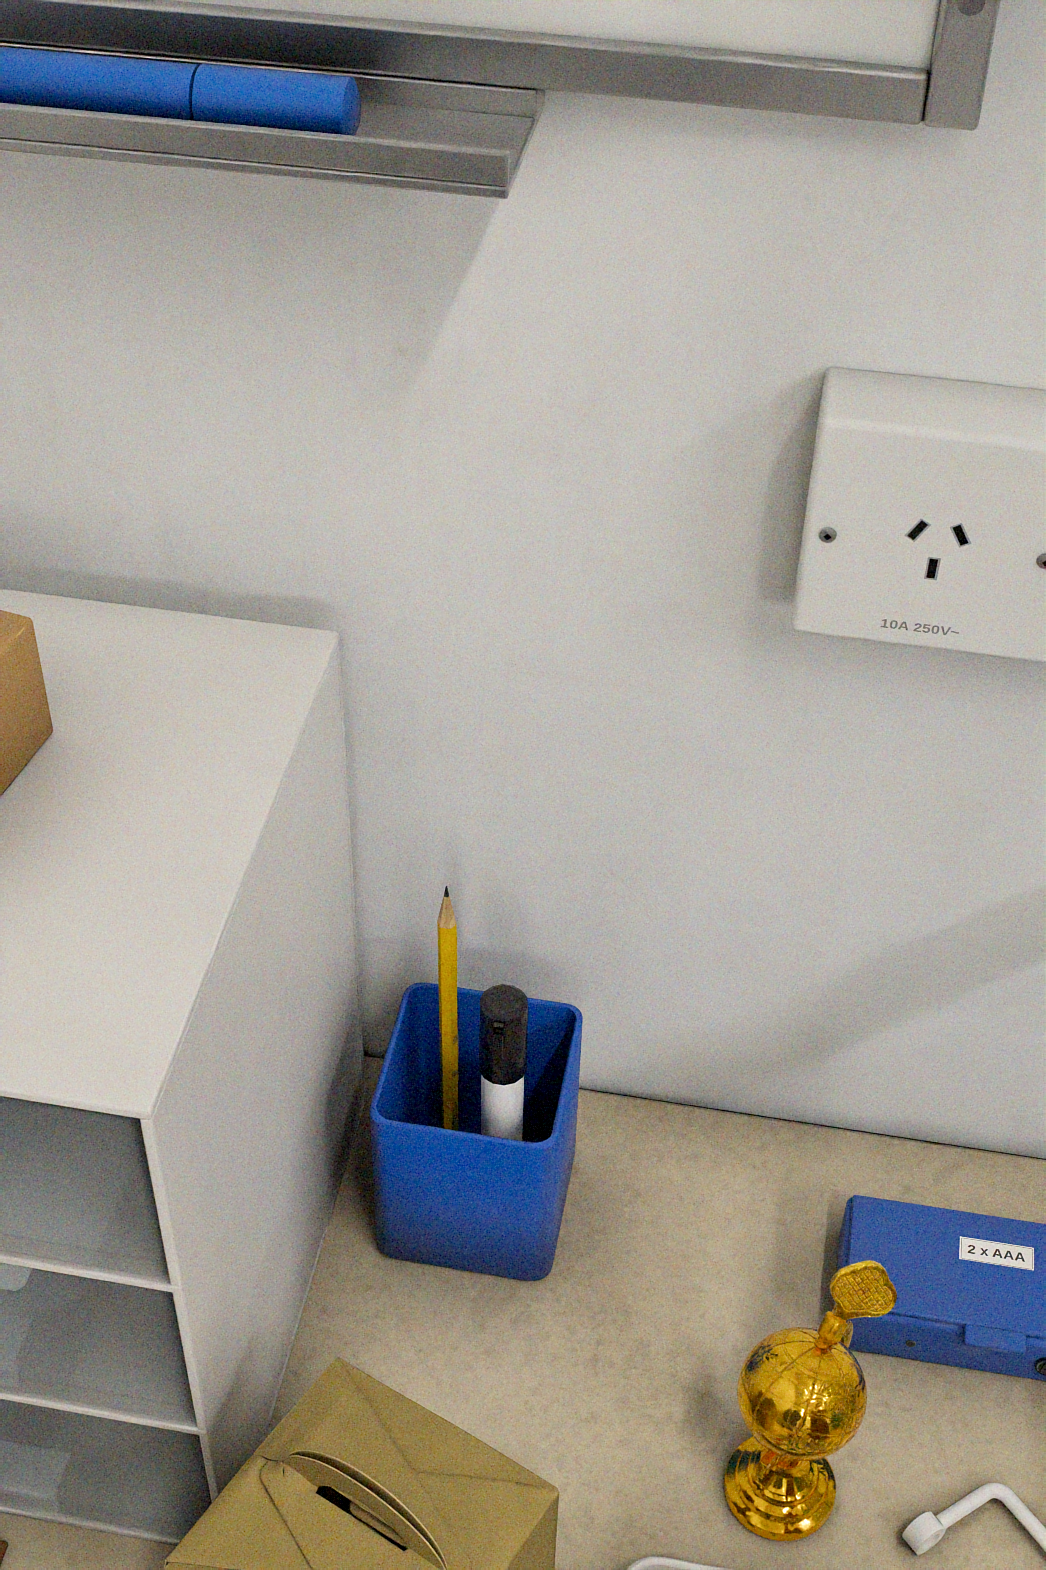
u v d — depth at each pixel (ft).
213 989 2.017
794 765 2.515
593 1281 2.750
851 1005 2.794
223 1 1.934
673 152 1.998
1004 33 1.859
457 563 2.396
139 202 2.143
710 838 2.626
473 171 1.829
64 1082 1.873
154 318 2.239
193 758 2.203
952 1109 2.905
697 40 1.877
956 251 2.014
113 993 1.954
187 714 2.256
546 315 2.148
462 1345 2.674
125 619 2.379
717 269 2.075
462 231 2.098
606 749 2.554
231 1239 2.239
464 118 1.938
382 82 1.947
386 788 2.671
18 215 2.181
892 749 2.468
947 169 1.958
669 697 2.477
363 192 2.088
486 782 2.631
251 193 2.112
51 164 2.131
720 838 2.623
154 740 2.223
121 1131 2.190
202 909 2.038
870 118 1.884
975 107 1.858
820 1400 2.305
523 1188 2.594
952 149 1.944
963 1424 2.600
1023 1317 2.602
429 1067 2.842
